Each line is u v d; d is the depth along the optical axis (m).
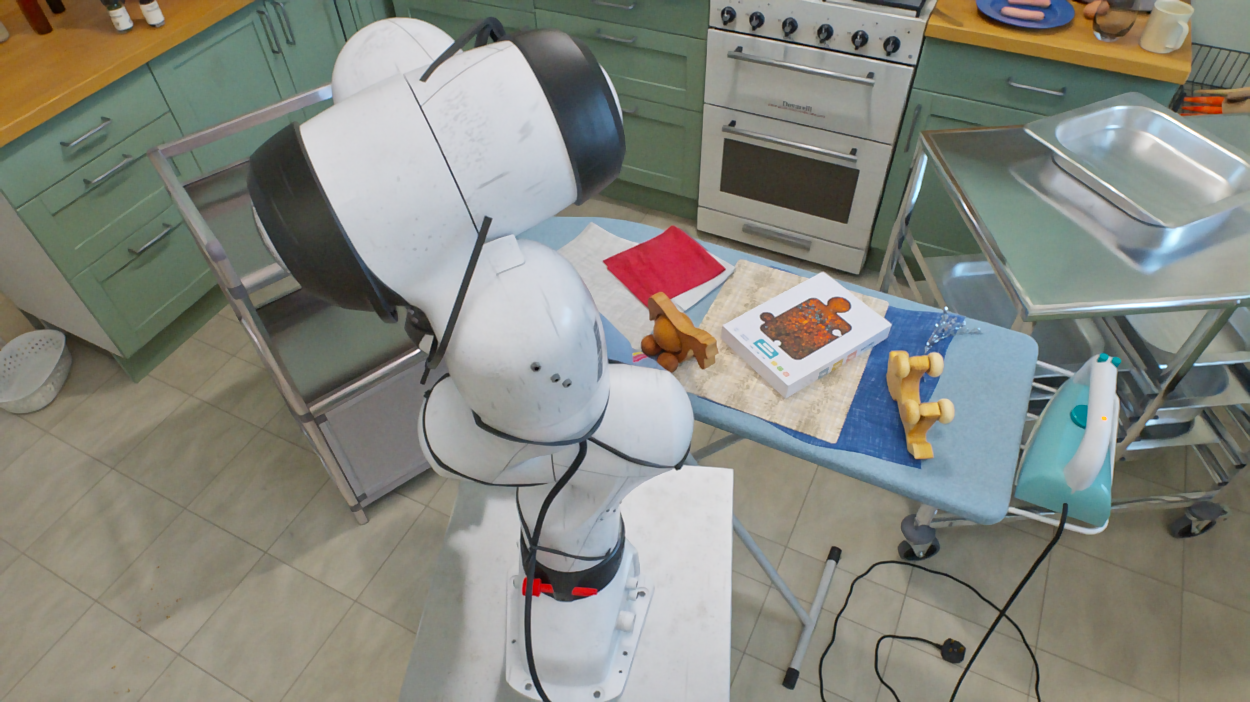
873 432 1.124
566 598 0.837
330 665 1.810
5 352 2.423
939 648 1.768
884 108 2.140
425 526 2.051
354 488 1.951
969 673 1.740
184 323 2.523
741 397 1.175
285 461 2.209
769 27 2.144
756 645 1.804
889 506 2.036
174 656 1.837
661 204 2.886
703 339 1.111
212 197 1.614
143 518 2.099
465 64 0.414
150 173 2.178
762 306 1.258
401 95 0.402
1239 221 1.393
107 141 2.028
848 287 1.330
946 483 1.063
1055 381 1.633
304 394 1.745
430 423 0.681
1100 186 1.446
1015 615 1.825
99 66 1.938
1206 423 1.770
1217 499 1.789
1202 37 2.170
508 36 0.436
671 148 2.609
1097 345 1.577
